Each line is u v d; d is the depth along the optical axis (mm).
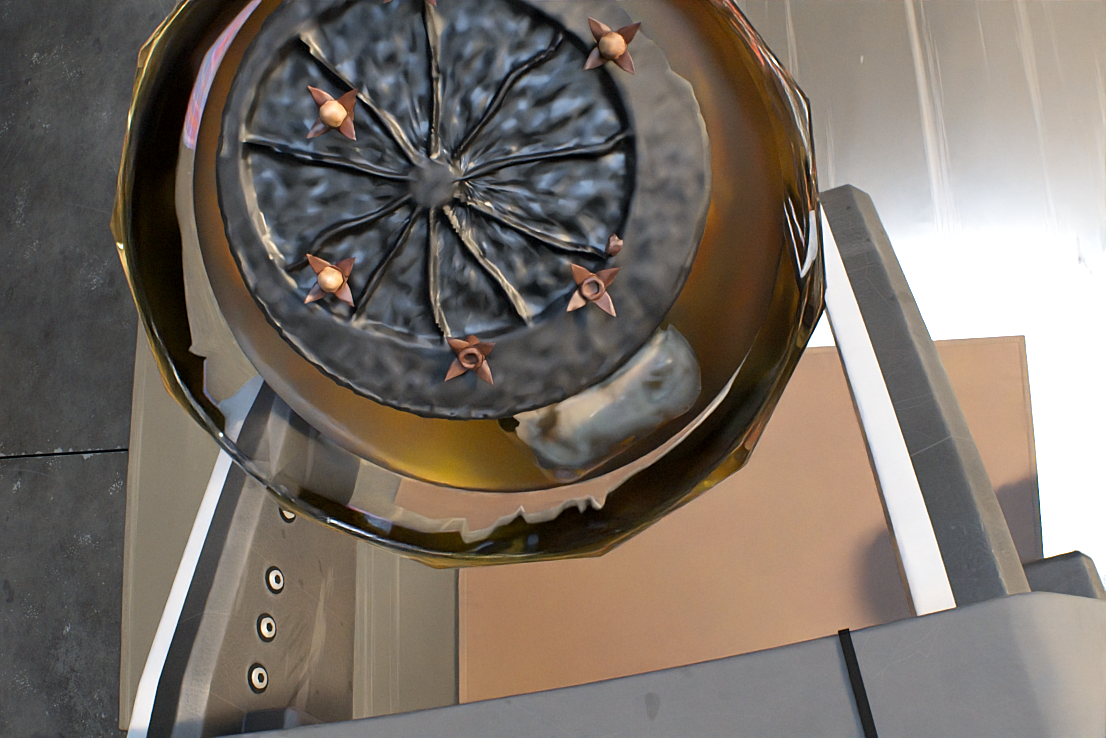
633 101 102
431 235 106
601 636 467
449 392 110
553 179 105
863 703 53
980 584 65
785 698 55
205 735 90
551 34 101
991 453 429
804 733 53
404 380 109
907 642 54
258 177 104
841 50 491
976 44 470
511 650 479
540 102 102
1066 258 438
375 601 509
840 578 439
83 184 1763
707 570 458
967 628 53
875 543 437
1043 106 454
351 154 104
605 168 105
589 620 470
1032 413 427
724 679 58
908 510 72
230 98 101
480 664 482
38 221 1782
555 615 476
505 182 105
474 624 487
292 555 114
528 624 479
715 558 458
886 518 92
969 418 435
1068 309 433
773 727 54
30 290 1753
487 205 106
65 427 1661
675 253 106
